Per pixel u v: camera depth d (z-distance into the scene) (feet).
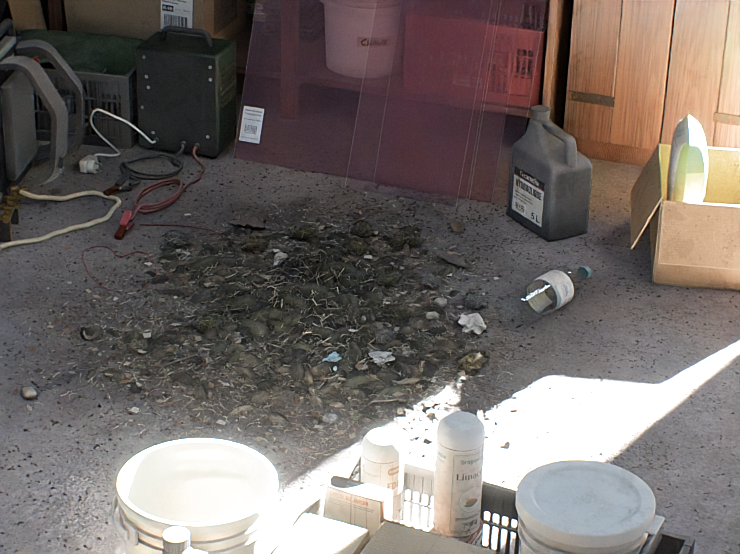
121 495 9.235
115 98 16.091
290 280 13.314
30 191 14.848
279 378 12.049
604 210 14.823
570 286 13.054
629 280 13.618
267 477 9.553
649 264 13.888
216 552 9.116
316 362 12.230
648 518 8.733
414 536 8.967
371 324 12.739
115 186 14.787
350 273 13.378
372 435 9.559
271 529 10.426
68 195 14.693
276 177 15.272
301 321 12.713
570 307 13.171
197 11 16.385
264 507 9.208
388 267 13.692
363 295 13.118
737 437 11.531
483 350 12.507
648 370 12.318
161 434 11.364
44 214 14.431
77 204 14.631
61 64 14.612
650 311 13.148
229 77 15.483
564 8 15.414
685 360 12.466
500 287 13.443
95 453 11.133
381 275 13.423
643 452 11.329
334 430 11.457
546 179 14.015
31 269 13.497
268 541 9.480
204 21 16.430
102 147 15.783
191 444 9.750
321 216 14.550
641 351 12.571
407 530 9.014
